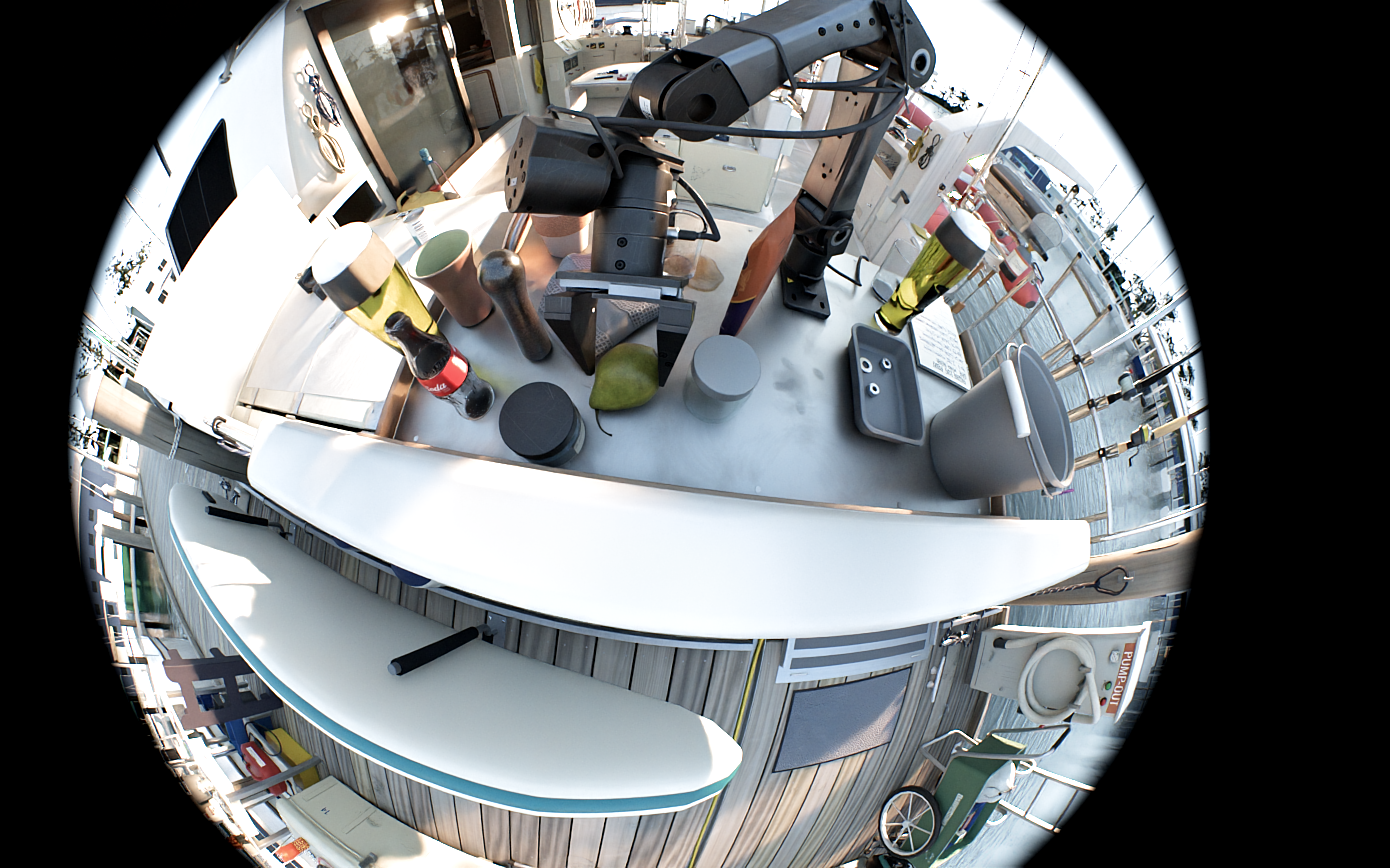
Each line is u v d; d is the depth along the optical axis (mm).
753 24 85
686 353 391
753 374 299
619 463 352
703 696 976
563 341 285
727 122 154
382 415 338
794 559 134
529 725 491
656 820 772
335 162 712
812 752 854
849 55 108
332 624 548
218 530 526
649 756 463
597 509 141
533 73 1820
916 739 795
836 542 135
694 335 399
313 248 843
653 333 399
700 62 128
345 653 460
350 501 139
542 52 1705
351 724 281
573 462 352
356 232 158
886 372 387
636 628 132
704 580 132
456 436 361
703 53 106
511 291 264
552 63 1773
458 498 141
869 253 1600
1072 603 401
